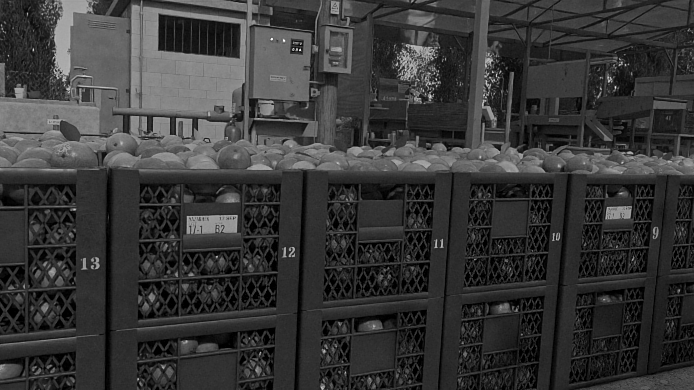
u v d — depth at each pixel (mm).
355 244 1274
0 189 1020
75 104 6097
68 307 1028
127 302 1074
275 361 1210
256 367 1202
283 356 1216
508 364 1631
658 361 1753
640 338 1705
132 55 8330
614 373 1719
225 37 10894
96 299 1039
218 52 10344
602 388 1637
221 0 8662
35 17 12285
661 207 1680
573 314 1576
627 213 1626
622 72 20012
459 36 14167
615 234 1622
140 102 8377
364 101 6778
